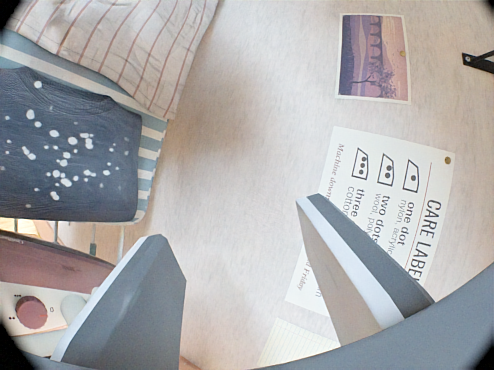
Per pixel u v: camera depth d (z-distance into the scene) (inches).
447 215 9.03
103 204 9.80
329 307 2.23
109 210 10.15
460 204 8.77
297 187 12.58
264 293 12.49
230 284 13.45
